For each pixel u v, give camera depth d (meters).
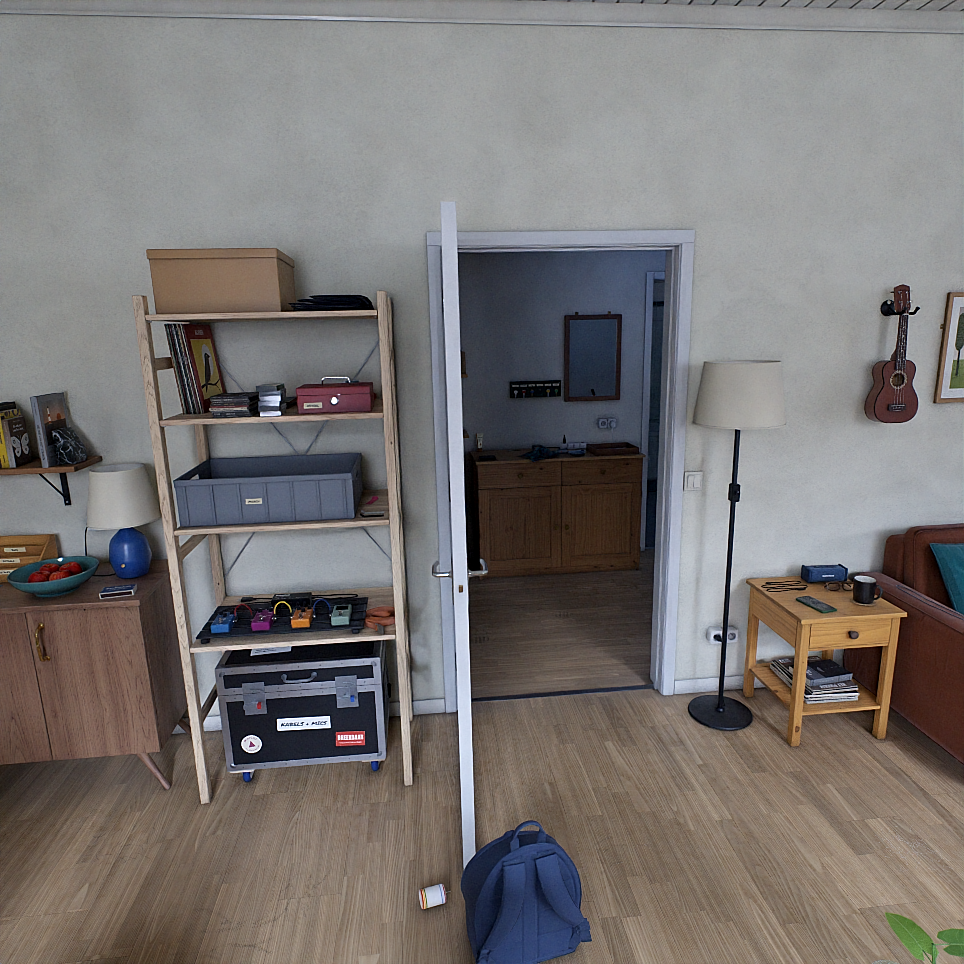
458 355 1.767
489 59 2.499
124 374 2.612
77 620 2.356
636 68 2.559
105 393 2.621
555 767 2.670
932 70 2.675
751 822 2.350
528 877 1.767
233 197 2.513
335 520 2.350
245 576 2.843
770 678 3.003
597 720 2.983
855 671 3.062
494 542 4.639
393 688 3.031
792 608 2.725
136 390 2.630
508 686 3.285
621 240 2.684
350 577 2.893
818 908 1.998
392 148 2.532
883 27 2.608
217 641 2.419
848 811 2.392
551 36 2.504
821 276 2.814
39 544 2.671
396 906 2.040
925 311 2.896
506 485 4.548
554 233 2.649
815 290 2.825
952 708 2.504
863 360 2.916
